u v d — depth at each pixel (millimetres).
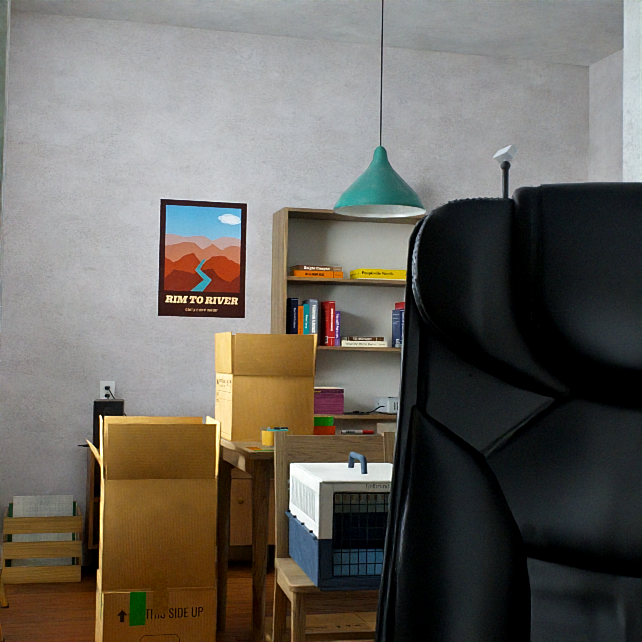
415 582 1006
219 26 5464
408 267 1146
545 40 5605
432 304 1087
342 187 5672
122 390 5342
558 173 6001
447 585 991
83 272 5311
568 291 1042
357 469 3029
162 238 5416
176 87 5460
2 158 1466
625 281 1029
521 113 5954
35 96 5279
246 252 5527
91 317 5314
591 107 6036
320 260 5594
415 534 1031
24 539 5088
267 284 5550
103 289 5334
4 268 5214
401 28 5444
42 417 5238
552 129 6000
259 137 5564
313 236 5589
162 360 5398
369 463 3209
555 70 6017
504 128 5924
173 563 3212
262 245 5550
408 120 5780
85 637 3932
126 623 3172
